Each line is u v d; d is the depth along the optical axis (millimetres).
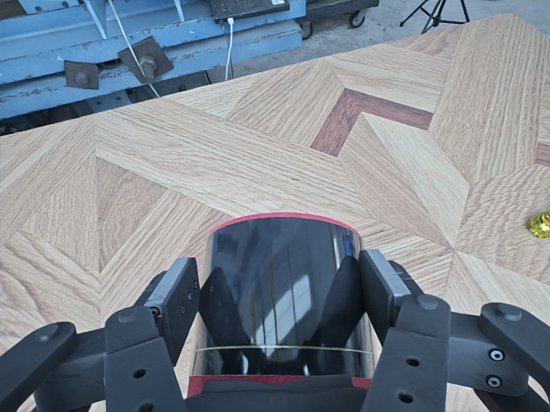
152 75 1027
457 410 365
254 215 133
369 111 623
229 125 618
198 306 134
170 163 575
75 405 85
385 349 67
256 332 109
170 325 101
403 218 498
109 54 1040
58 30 1150
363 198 520
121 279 464
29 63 987
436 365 62
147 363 66
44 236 507
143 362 66
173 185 549
